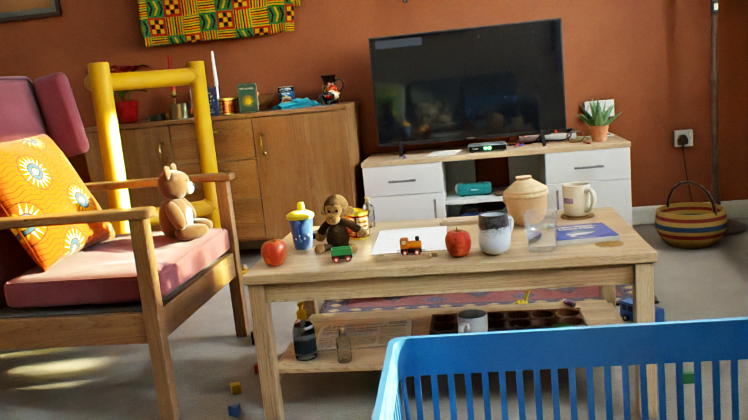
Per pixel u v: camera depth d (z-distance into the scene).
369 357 2.008
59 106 2.565
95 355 2.668
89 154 3.735
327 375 2.282
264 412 1.961
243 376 2.339
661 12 3.658
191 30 3.897
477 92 3.630
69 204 2.314
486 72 3.605
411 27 3.834
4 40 4.144
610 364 0.773
